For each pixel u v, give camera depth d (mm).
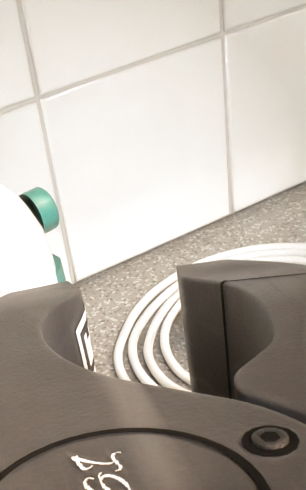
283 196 565
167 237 539
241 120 516
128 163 492
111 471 60
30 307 116
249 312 98
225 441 61
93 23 431
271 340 85
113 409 71
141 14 442
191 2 452
